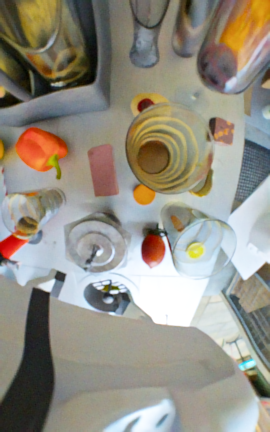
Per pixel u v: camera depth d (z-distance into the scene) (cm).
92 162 24.6
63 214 30.6
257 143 102.5
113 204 30.2
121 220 31.6
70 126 24.0
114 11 16.2
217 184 29.2
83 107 20.3
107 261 24.4
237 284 149.1
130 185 28.9
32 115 18.5
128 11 16.2
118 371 5.1
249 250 49.3
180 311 44.5
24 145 18.4
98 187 26.3
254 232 45.4
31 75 12.6
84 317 7.3
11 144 23.8
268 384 315.9
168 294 40.9
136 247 34.3
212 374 5.7
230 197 30.4
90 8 11.4
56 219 31.0
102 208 30.5
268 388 283.7
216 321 196.9
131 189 29.2
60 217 30.8
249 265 53.4
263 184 40.5
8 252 22.5
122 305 12.6
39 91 14.6
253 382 313.0
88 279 37.4
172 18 16.6
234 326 213.2
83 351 5.2
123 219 31.6
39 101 14.2
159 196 29.9
